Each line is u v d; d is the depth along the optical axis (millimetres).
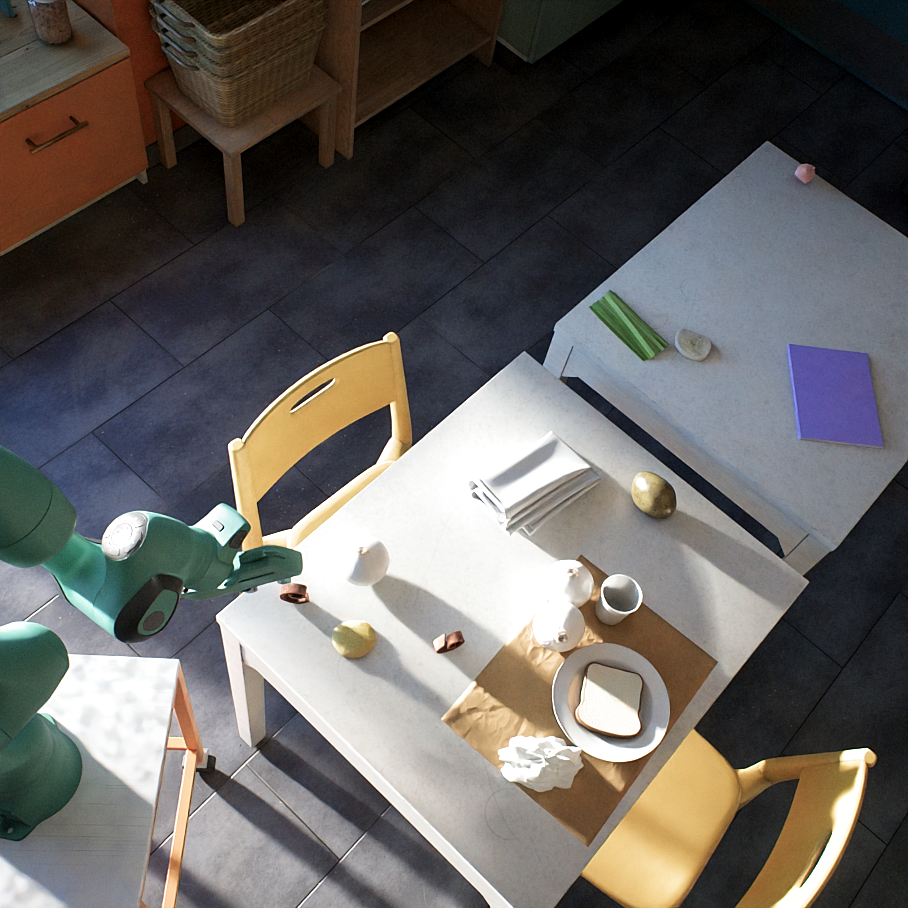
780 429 2074
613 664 1766
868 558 2848
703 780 2019
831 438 2070
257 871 2236
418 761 1649
